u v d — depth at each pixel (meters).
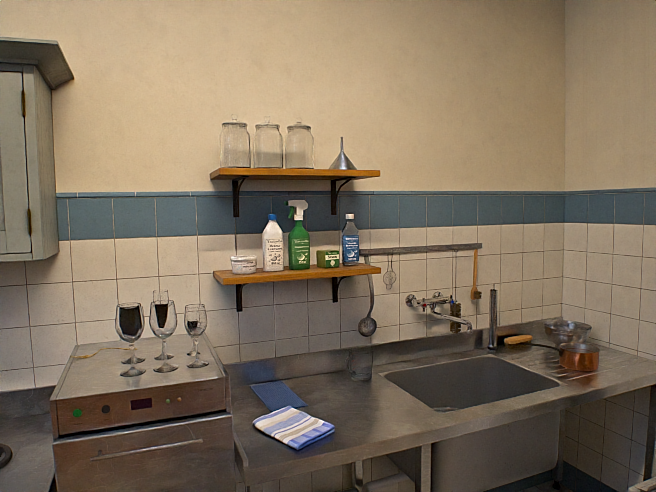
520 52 2.325
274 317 1.939
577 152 2.411
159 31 1.698
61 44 1.582
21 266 1.583
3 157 1.294
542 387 1.935
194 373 1.353
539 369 2.000
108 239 1.683
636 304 2.141
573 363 1.972
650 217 2.060
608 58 2.209
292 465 1.312
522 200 2.387
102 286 1.686
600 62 2.251
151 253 1.741
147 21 1.680
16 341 1.592
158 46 1.701
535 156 2.407
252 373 1.899
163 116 1.726
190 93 1.756
